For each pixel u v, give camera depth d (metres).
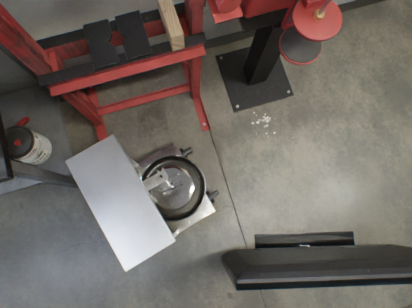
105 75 1.273
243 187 1.833
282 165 1.859
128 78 1.939
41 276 1.734
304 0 1.064
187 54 1.293
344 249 1.508
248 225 1.796
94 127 1.883
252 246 1.777
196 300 1.723
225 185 1.834
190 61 1.486
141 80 1.938
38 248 1.759
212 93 1.930
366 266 1.141
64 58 1.277
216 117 1.904
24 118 1.643
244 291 1.735
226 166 1.853
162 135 1.880
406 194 1.839
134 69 1.279
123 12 1.431
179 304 1.719
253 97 1.916
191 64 1.482
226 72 1.942
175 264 1.754
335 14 1.079
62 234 1.774
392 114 1.922
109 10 1.392
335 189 1.838
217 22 0.982
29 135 1.473
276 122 1.903
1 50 1.302
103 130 1.874
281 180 1.843
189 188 1.593
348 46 1.996
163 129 1.886
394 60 1.983
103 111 1.792
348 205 1.823
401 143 1.891
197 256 1.763
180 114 1.904
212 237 1.782
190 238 1.779
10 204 1.798
